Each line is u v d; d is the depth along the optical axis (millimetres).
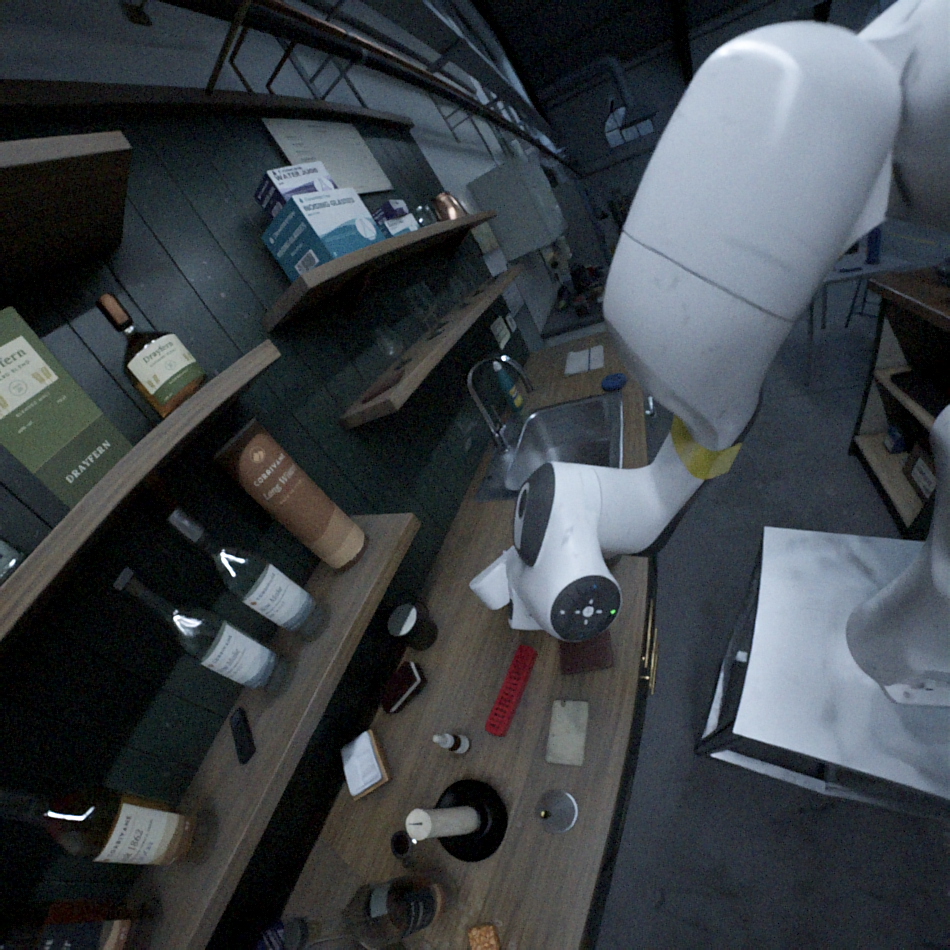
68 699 235
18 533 228
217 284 491
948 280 440
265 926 280
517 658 574
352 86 764
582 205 2723
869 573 321
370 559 555
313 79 635
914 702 188
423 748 528
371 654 703
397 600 797
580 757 390
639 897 539
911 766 157
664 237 111
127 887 198
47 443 203
